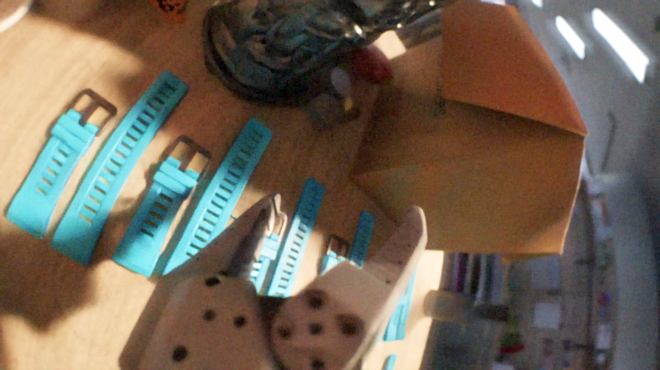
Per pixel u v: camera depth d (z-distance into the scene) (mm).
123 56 97
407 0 74
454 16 172
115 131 95
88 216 83
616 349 804
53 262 67
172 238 118
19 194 54
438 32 1125
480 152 139
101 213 88
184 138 125
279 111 180
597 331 910
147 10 104
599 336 897
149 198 107
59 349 58
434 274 373
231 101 151
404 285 69
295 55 112
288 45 104
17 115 53
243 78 132
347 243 217
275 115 177
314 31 95
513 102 104
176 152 124
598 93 2027
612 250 1171
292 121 189
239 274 81
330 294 50
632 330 762
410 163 180
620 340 812
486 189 165
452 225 237
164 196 117
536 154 116
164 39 115
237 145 146
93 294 81
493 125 140
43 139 66
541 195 142
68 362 60
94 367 70
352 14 86
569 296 1335
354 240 227
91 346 73
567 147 99
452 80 120
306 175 195
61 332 62
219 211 134
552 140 103
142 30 104
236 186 143
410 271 73
